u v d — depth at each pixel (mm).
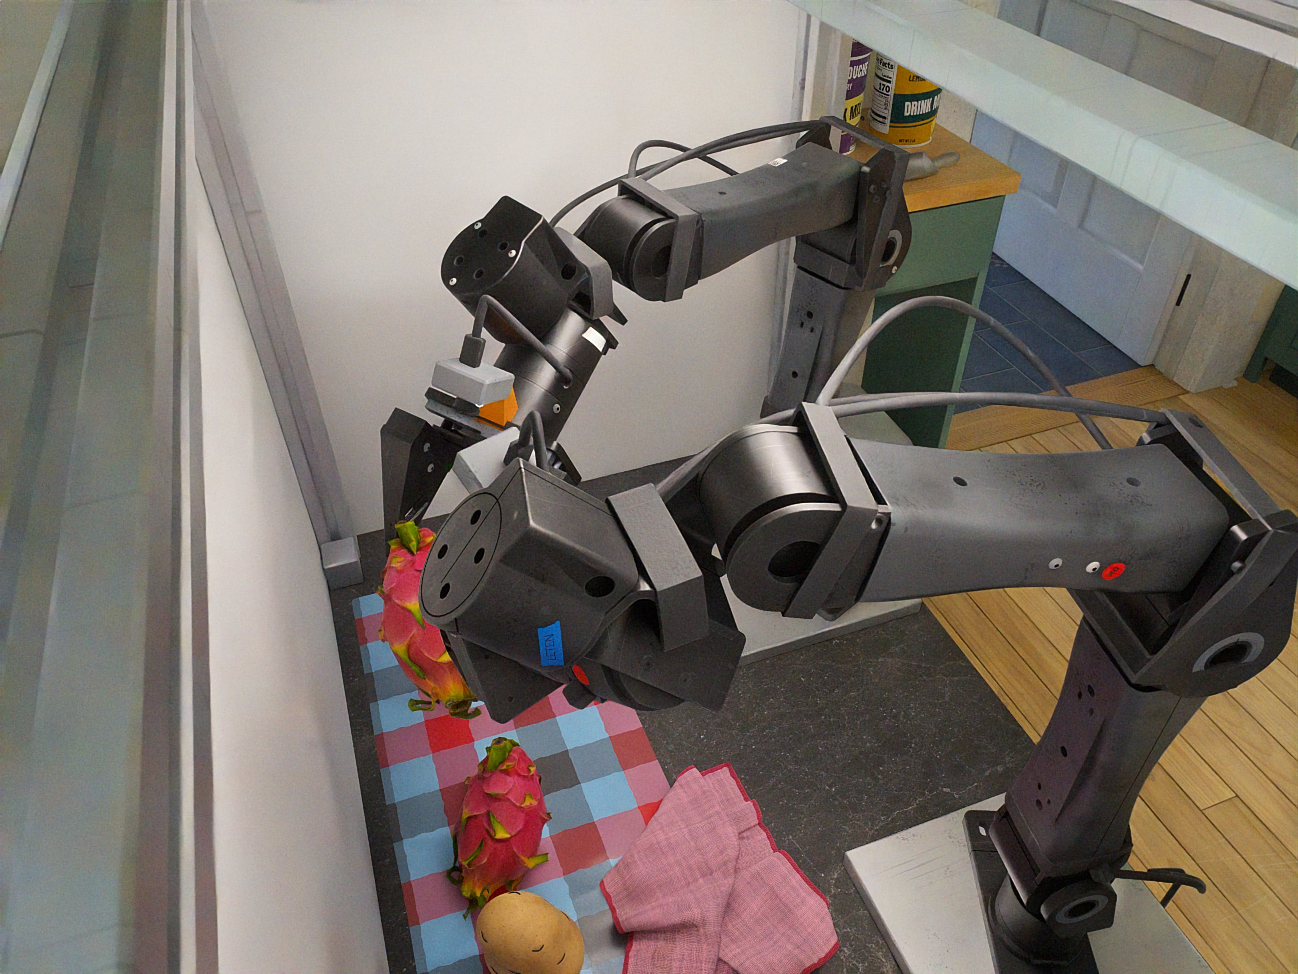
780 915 787
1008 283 3072
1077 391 2616
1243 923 1523
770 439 409
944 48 343
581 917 787
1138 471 452
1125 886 787
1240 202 248
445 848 833
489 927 687
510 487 383
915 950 749
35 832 131
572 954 716
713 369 1168
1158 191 271
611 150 952
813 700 951
